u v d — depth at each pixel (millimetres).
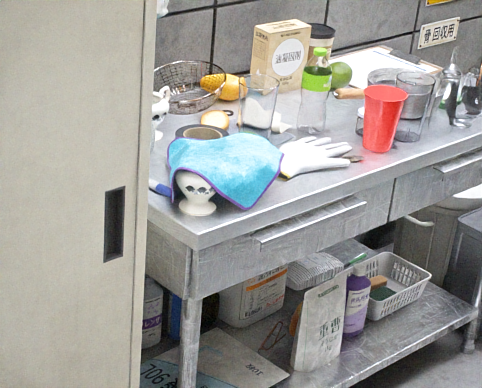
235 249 1934
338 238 2156
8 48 1442
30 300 1677
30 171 1562
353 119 2369
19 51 1456
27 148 1540
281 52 2421
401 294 2841
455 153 2315
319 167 2091
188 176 1848
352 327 2621
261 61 2423
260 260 2002
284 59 2438
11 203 1564
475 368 2837
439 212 3049
